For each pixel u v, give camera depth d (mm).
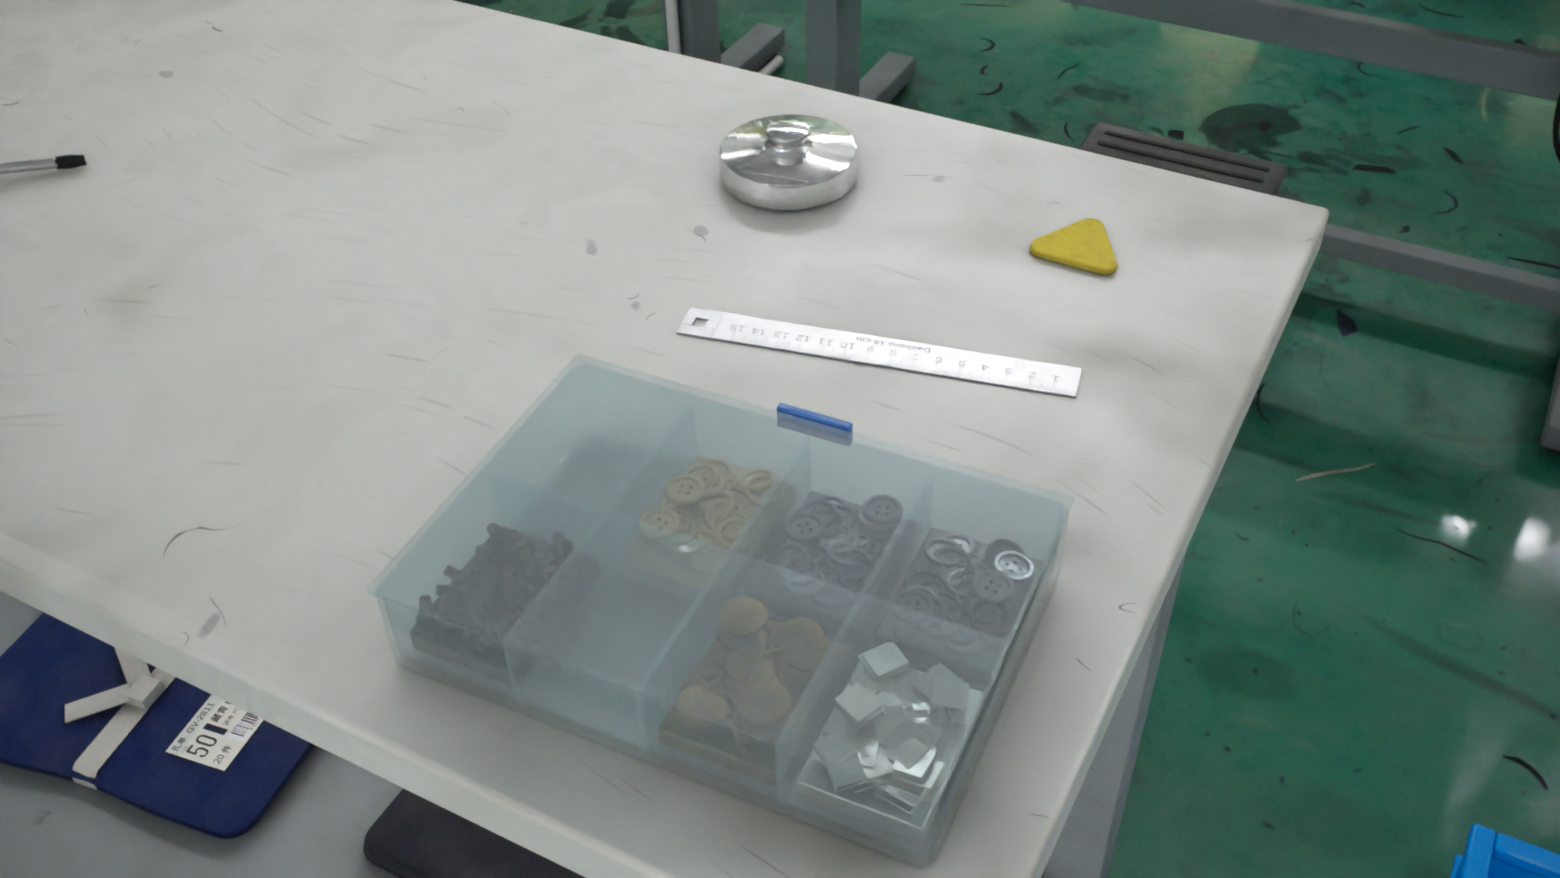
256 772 1118
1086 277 661
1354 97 2295
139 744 1142
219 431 593
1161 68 2378
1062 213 700
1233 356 616
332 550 541
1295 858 1291
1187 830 1314
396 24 865
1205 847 1301
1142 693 881
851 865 439
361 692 491
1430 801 1332
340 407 603
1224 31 1816
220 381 617
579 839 449
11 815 1115
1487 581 1530
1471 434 1702
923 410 594
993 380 606
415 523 551
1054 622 508
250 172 743
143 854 1088
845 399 600
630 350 627
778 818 451
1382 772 1356
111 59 839
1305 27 1765
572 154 750
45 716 1162
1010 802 454
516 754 471
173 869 1078
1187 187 715
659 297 656
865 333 633
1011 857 440
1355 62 2381
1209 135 2218
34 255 691
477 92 801
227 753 1129
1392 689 1427
